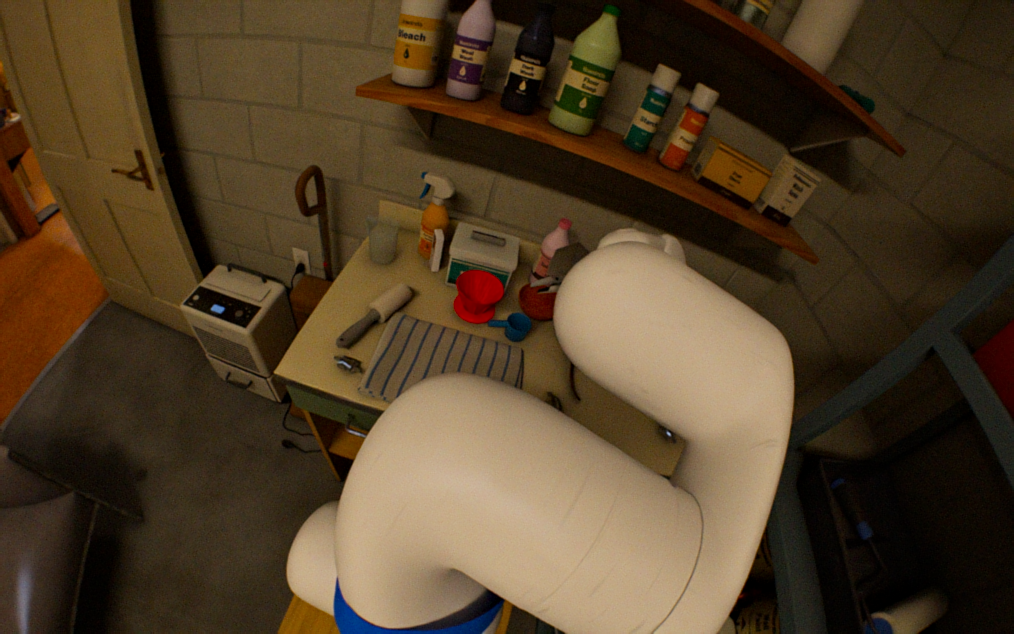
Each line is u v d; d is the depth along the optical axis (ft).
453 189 2.717
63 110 2.001
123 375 3.995
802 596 1.054
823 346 2.460
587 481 0.386
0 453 1.211
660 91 1.914
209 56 2.261
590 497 0.373
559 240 2.936
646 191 2.847
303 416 4.583
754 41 1.343
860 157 2.099
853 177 2.240
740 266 3.185
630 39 2.013
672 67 2.090
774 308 3.190
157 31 2.004
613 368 0.551
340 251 3.841
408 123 2.715
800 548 1.224
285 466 4.152
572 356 0.610
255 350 3.596
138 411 3.783
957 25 1.019
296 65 2.371
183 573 2.787
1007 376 0.560
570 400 2.570
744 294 3.406
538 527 0.353
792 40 1.424
